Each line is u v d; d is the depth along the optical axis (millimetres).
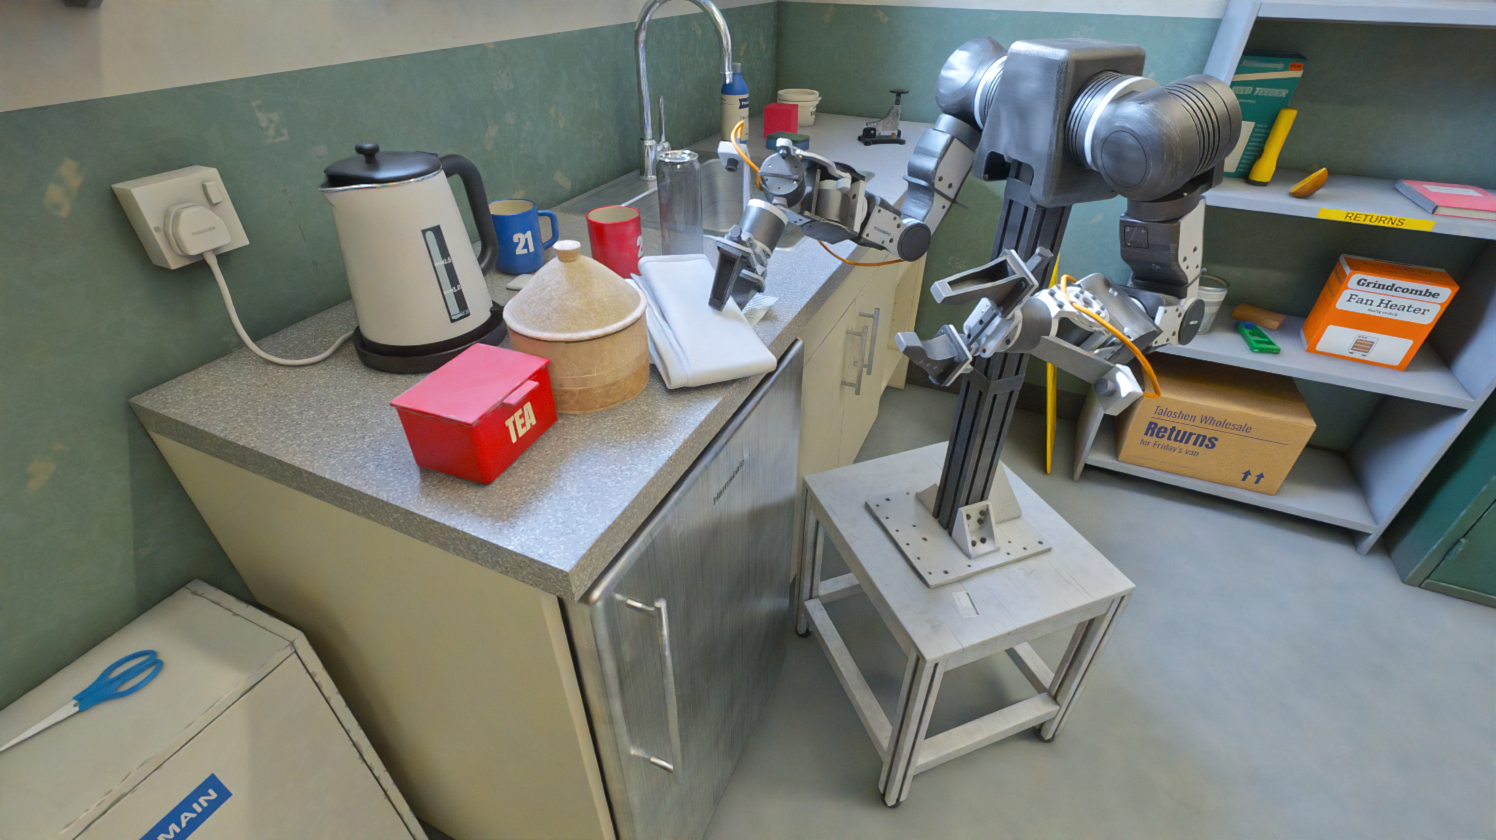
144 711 704
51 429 688
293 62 813
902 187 1429
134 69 678
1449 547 1624
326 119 865
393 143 960
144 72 686
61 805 627
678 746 777
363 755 925
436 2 968
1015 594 1080
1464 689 1471
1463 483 1594
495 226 984
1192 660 1525
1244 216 1791
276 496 709
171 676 738
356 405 735
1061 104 734
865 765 1322
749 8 1834
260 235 826
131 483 765
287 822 835
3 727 688
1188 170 653
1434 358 1671
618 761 765
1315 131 1641
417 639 759
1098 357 652
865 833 1220
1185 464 1887
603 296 690
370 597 751
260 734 769
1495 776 1316
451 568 627
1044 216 848
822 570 1736
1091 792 1284
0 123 603
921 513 1219
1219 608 1647
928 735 1374
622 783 795
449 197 761
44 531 703
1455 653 1547
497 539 571
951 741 1222
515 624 634
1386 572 1749
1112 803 1267
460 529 580
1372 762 1336
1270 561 1777
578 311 675
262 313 851
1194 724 1399
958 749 1214
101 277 695
